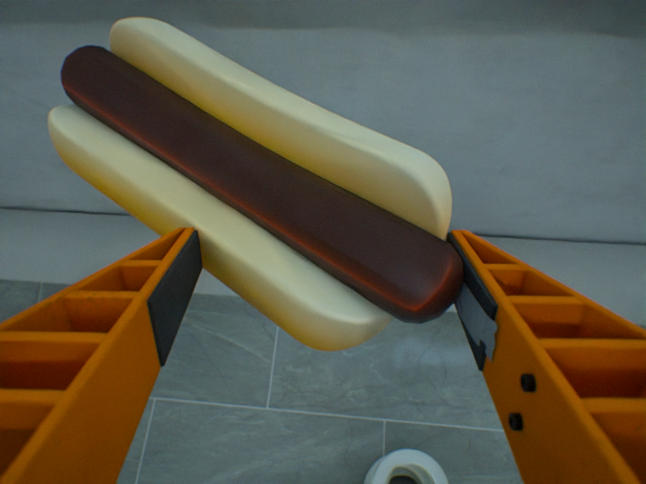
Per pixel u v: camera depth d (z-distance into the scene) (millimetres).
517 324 85
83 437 69
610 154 311
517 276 106
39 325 90
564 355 79
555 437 69
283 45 253
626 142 298
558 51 240
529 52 242
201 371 387
